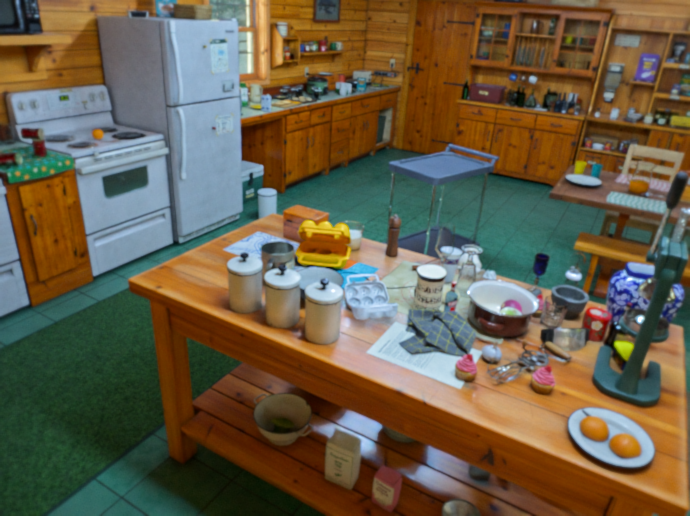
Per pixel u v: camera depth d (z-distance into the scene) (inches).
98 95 156.57
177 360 80.56
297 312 65.77
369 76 287.69
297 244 88.75
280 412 87.62
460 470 80.53
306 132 223.69
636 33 227.79
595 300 150.76
